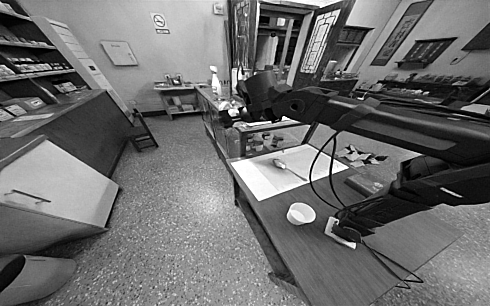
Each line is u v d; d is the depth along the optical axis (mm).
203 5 2150
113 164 1596
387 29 3387
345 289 328
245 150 754
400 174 217
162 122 2864
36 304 733
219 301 747
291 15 2833
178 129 2583
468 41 2549
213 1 2153
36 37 1496
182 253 931
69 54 1762
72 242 982
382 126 179
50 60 1650
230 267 870
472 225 1104
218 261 895
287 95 221
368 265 366
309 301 312
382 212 265
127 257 910
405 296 768
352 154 1764
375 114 175
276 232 435
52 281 742
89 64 2034
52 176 789
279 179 628
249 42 2167
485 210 1216
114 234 1029
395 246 404
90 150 1344
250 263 888
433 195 184
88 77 1983
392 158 1858
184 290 782
